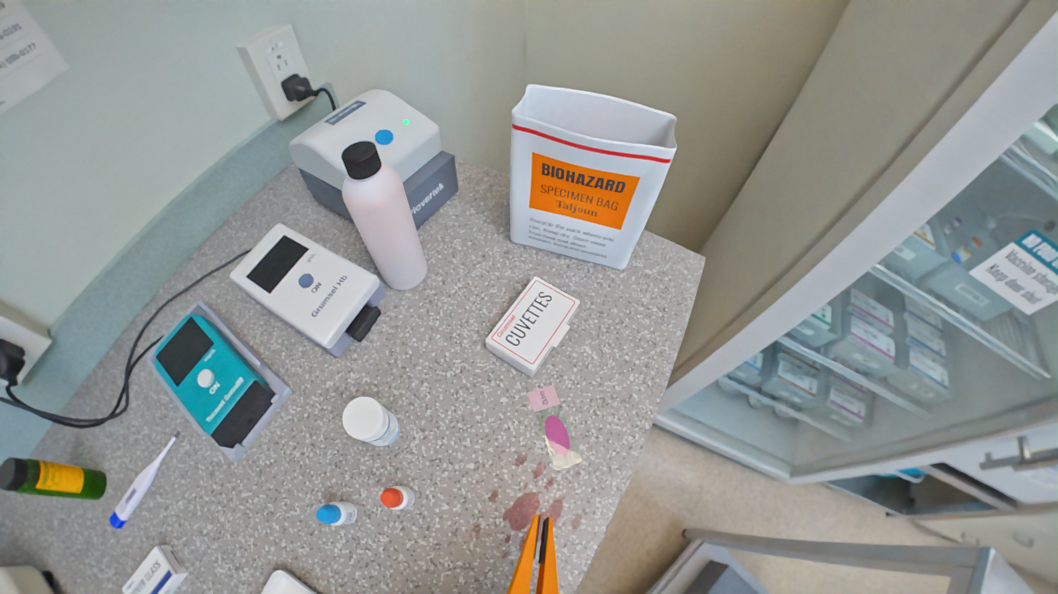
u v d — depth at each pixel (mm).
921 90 238
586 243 370
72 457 247
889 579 825
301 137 329
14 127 168
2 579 139
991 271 242
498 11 776
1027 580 702
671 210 1207
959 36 186
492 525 265
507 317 338
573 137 262
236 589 216
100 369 304
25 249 210
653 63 843
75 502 224
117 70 231
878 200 284
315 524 254
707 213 1134
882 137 299
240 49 334
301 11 385
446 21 647
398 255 325
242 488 262
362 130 344
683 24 723
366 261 395
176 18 257
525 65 1032
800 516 988
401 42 579
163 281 368
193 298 362
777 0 569
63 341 260
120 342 325
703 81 812
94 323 292
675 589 787
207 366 279
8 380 178
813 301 421
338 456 287
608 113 303
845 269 358
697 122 912
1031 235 194
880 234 301
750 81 745
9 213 187
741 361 608
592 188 312
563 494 279
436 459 291
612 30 822
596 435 306
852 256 341
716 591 703
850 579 849
